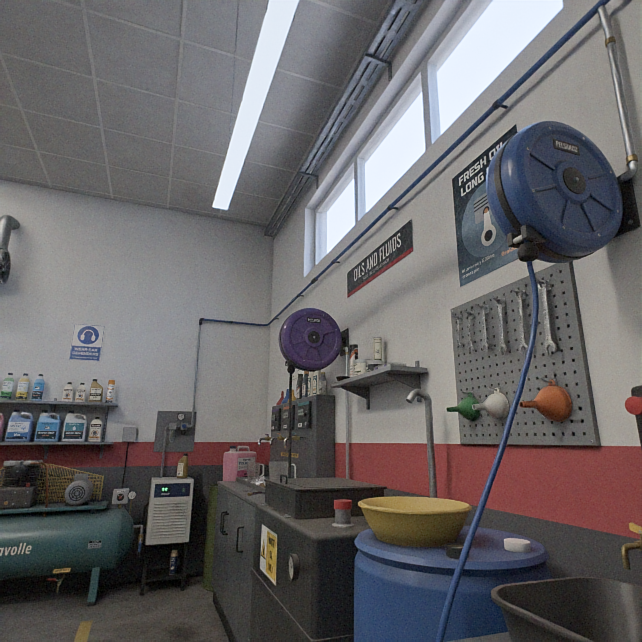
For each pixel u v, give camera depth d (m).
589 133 1.508
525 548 1.267
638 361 1.280
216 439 4.968
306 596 1.624
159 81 3.513
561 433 1.468
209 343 5.197
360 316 3.058
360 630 1.276
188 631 3.266
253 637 2.232
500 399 1.692
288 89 3.573
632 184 1.346
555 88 1.665
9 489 3.853
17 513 3.880
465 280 2.030
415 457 2.269
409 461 2.317
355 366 2.644
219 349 5.221
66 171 4.691
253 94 1.833
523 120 1.799
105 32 3.109
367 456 2.758
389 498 1.602
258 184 4.882
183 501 4.308
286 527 1.920
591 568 1.352
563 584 0.985
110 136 4.148
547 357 1.548
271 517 2.150
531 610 0.935
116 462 4.577
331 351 3.139
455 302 2.087
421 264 2.397
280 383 4.803
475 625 1.099
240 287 5.497
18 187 4.888
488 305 1.850
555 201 1.213
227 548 3.385
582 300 1.465
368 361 2.507
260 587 2.195
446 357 2.110
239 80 3.491
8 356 4.475
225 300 5.390
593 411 1.382
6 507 3.817
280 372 4.848
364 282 3.042
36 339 4.594
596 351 1.401
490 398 1.712
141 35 3.125
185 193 5.071
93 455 4.522
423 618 1.131
